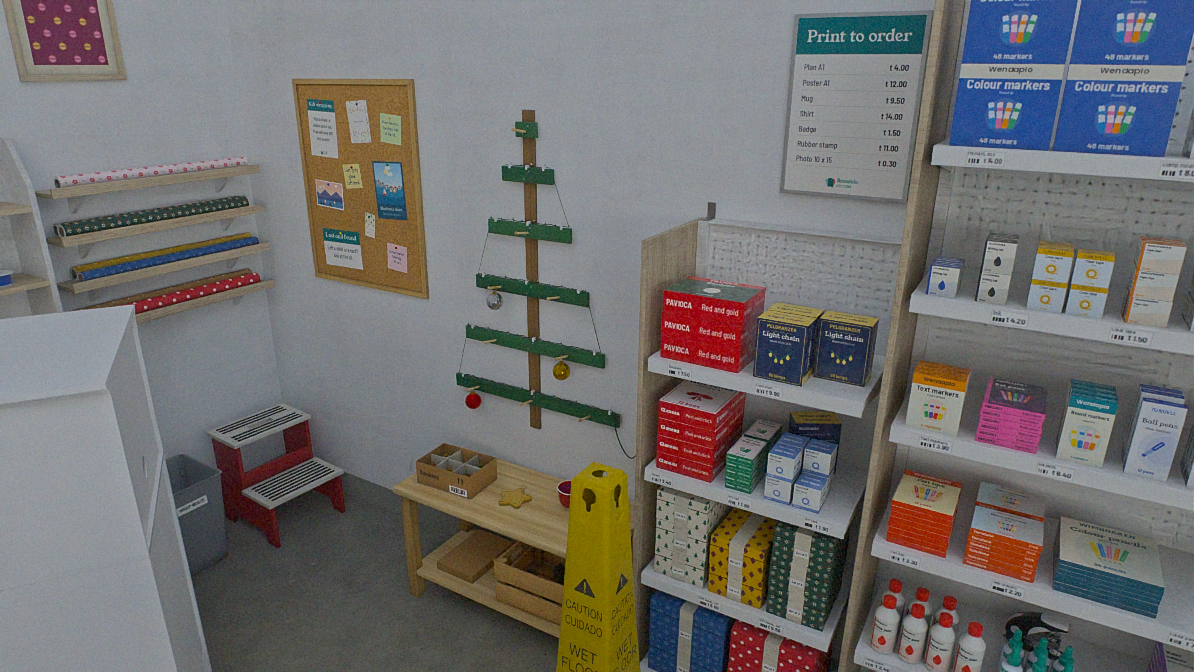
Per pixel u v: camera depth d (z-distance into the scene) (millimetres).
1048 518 1824
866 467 2024
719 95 2005
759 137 1982
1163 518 1700
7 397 1419
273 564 2929
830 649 2135
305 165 2923
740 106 1984
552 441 2681
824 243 1952
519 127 2336
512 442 2787
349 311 3059
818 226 1968
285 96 2891
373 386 3117
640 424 1998
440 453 2723
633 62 2105
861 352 1714
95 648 1668
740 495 1890
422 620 2635
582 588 1842
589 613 1850
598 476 1869
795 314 1771
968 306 1479
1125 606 1503
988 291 1471
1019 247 1698
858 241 1882
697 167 2097
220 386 3207
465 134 2488
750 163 2015
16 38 2336
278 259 3206
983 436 1555
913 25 1706
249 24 2881
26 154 2433
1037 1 1295
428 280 2772
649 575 2124
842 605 2001
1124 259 1598
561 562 2691
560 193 2359
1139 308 1346
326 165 2865
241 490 3072
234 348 3233
